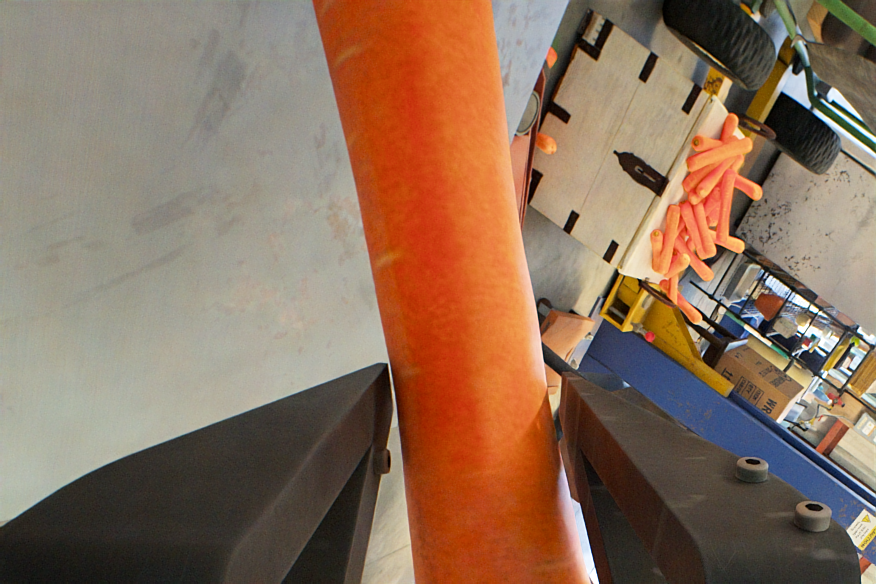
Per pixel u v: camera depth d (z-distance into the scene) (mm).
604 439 111
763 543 80
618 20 1839
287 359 315
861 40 2511
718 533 81
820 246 3771
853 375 3774
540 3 311
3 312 204
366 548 119
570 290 2620
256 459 84
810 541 82
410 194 116
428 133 114
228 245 253
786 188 3720
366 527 118
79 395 241
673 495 89
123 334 240
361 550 116
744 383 3522
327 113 254
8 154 182
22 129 181
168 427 282
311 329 316
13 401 223
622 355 3075
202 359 275
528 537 126
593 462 120
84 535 64
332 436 96
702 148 1714
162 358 259
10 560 61
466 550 123
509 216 125
